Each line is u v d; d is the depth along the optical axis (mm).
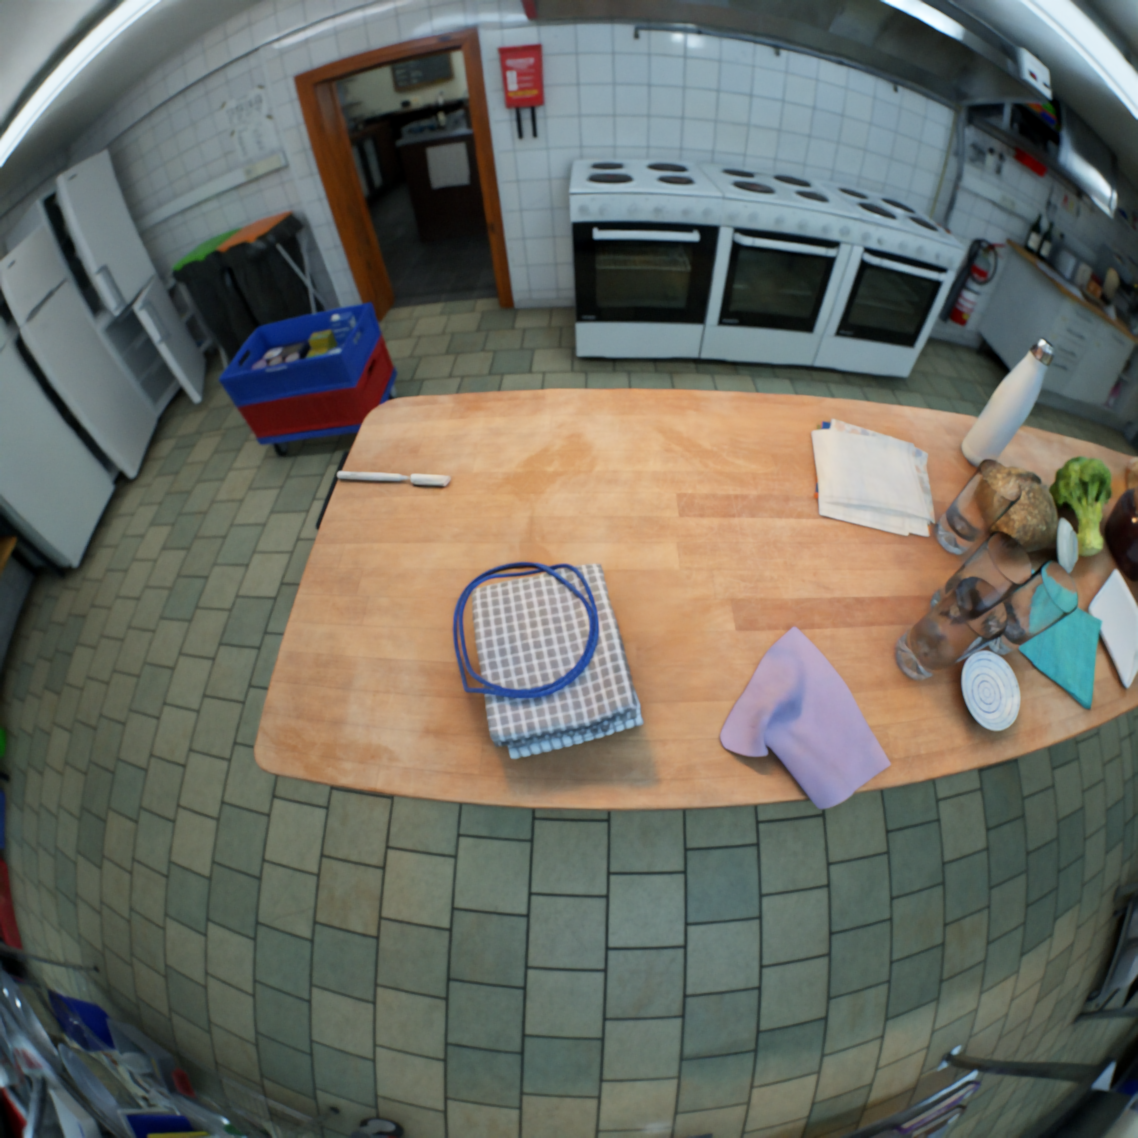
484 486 655
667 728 464
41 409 1371
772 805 1129
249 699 1362
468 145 2682
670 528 599
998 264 1802
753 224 1536
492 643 453
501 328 2440
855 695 463
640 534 596
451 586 570
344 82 3458
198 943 897
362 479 679
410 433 728
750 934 945
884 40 859
